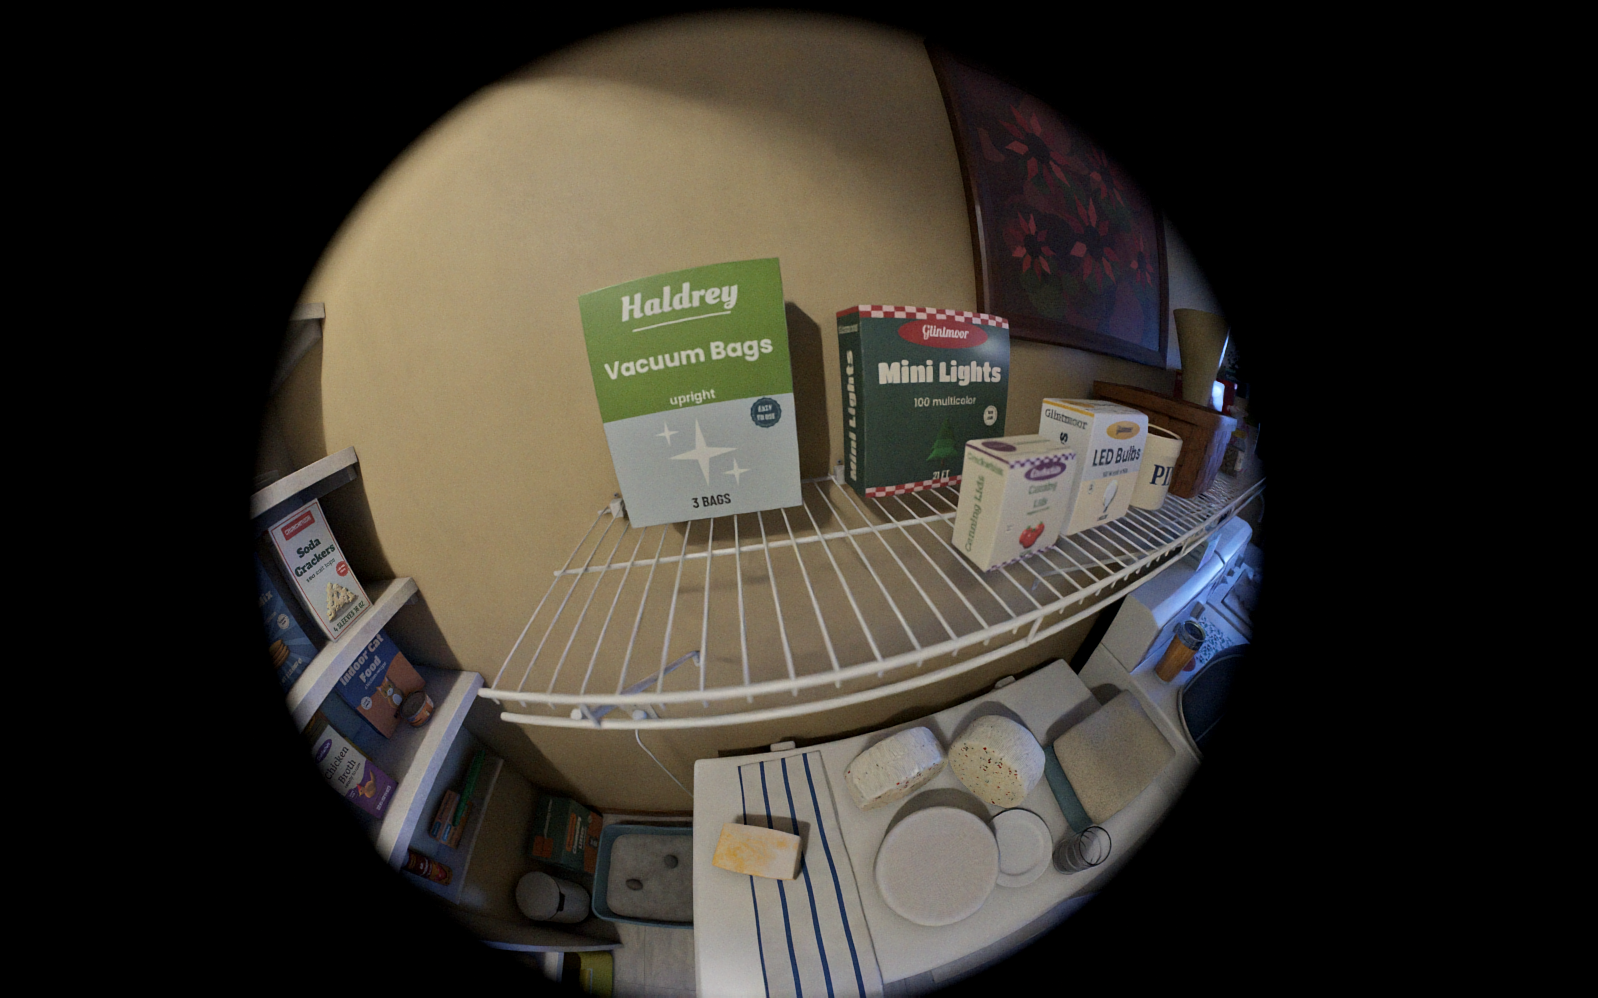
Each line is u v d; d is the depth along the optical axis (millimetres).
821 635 583
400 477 369
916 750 442
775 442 322
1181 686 347
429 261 240
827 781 559
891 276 332
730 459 326
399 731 386
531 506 423
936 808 388
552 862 667
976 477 211
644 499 339
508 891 500
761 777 585
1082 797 298
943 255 317
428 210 201
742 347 279
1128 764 280
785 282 331
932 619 602
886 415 308
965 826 342
